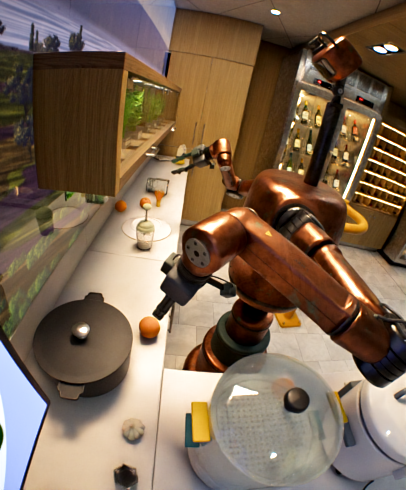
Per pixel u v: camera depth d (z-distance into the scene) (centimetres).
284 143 248.6
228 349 113.5
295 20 155.8
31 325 62.1
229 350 113.3
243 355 111.5
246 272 84.3
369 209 333.7
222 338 115.8
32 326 62.7
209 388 64.8
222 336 116.5
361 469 38.1
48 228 68.6
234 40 199.3
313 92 214.6
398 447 32.1
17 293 54.7
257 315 107.7
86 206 98.5
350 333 30.2
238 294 93.1
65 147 52.2
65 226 80.9
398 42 106.0
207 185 293.9
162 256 113.2
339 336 31.1
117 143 52.6
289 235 60.4
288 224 62.2
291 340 198.0
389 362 29.1
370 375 31.0
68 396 43.9
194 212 314.6
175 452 48.2
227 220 35.8
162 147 267.0
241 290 89.9
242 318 108.4
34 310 63.7
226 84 226.9
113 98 46.5
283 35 202.7
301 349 190.9
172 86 128.9
